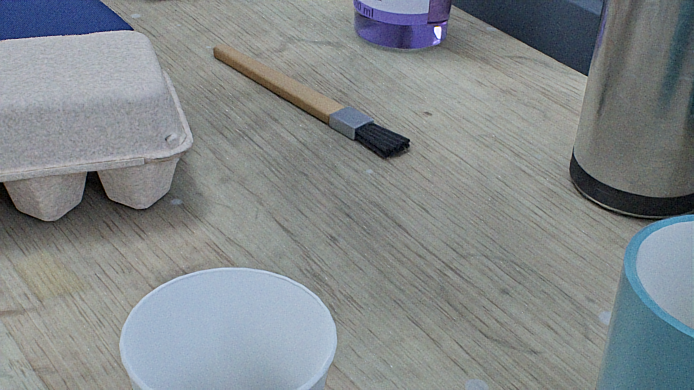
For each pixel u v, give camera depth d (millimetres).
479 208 541
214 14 738
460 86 661
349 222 524
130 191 508
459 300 474
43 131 475
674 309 394
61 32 695
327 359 326
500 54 706
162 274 479
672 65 489
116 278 475
